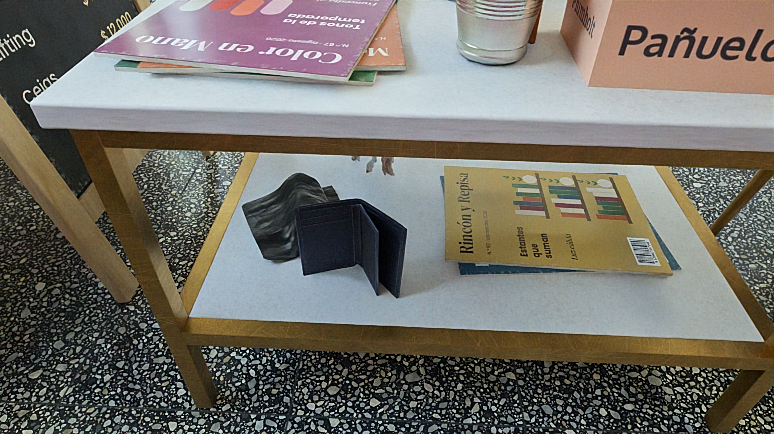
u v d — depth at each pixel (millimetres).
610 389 674
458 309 572
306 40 411
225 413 643
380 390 670
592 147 371
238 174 768
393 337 542
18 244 876
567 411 649
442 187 741
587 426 634
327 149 382
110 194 421
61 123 364
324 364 699
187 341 553
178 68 381
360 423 634
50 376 681
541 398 663
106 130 380
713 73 368
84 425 629
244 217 691
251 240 656
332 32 426
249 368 693
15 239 885
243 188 741
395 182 756
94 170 405
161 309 519
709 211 963
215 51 393
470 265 619
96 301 781
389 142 376
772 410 653
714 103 363
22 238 888
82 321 751
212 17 451
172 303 520
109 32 808
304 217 556
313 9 469
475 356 547
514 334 547
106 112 356
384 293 589
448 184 739
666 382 683
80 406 648
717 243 660
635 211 695
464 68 405
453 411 648
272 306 573
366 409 649
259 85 378
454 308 573
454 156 381
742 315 569
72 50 723
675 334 549
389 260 565
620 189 733
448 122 349
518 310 572
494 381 681
